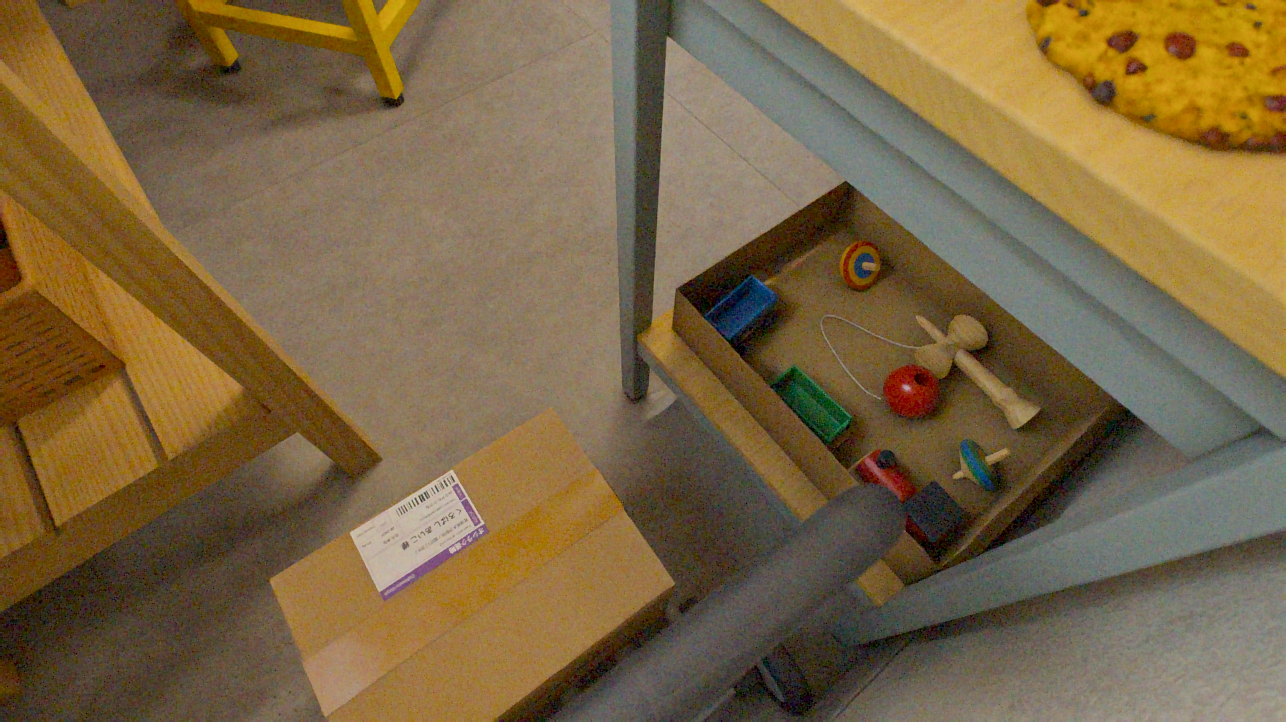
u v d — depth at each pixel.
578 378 0.973
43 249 0.649
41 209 0.414
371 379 0.965
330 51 1.316
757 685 0.707
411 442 0.919
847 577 0.221
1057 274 0.310
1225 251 0.195
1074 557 0.366
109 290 0.749
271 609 0.810
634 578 0.585
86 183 0.420
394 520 0.604
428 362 0.981
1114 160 0.211
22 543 0.612
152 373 0.699
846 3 0.251
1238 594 0.298
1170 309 0.251
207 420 0.675
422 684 0.541
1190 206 0.203
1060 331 0.326
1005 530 0.784
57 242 0.709
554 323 1.018
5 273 0.695
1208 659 0.274
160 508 0.696
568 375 0.975
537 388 0.964
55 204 0.417
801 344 0.775
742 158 1.199
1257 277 0.191
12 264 0.700
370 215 1.114
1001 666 0.442
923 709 0.487
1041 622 0.455
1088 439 0.727
